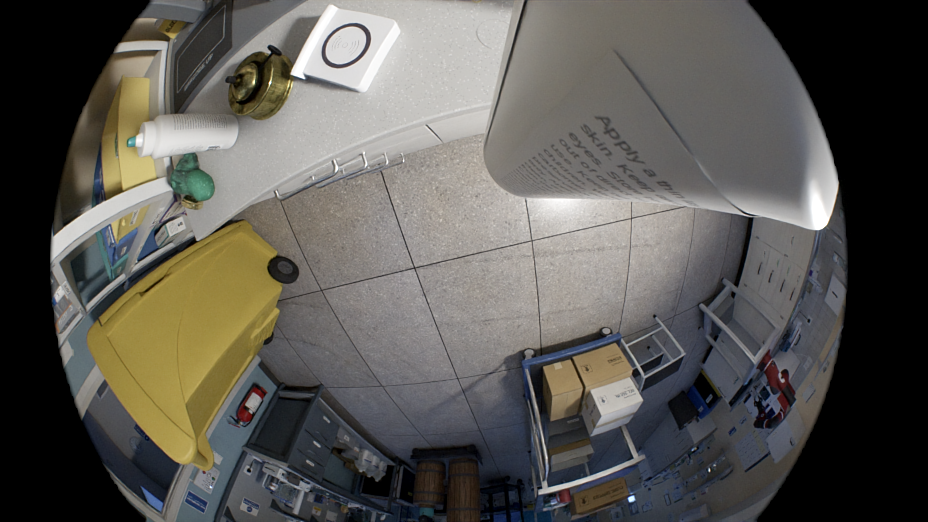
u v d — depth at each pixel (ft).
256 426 4.727
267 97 0.592
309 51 0.542
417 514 10.935
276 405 5.681
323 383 6.210
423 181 3.647
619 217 3.736
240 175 0.823
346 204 3.829
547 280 4.366
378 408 6.609
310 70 0.588
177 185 0.669
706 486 3.221
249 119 0.707
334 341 5.303
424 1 0.524
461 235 4.032
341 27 0.514
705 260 3.988
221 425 3.632
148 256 1.788
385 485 7.601
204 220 0.921
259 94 0.566
